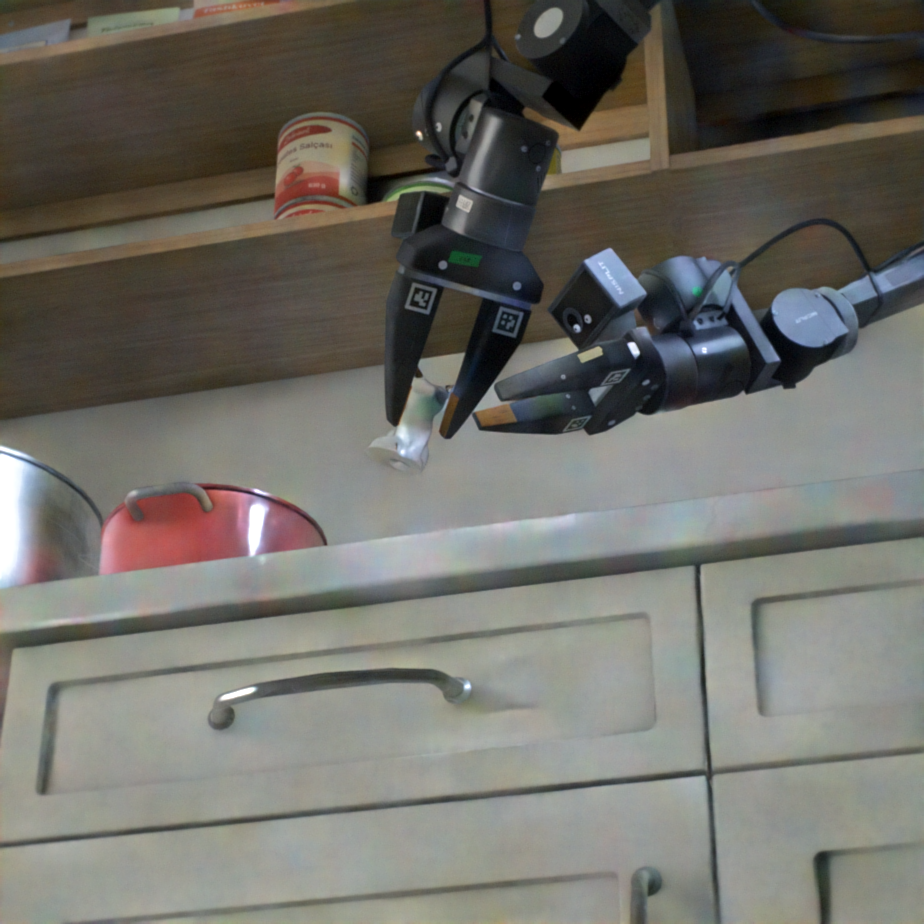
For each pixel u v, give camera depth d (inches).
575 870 52.84
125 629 59.72
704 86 94.11
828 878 51.48
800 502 55.81
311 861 54.69
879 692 53.63
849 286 69.01
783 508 55.84
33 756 58.30
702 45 92.03
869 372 85.62
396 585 57.70
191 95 94.63
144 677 59.08
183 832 56.00
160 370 91.89
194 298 87.75
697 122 93.75
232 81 93.90
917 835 51.21
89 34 101.64
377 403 90.68
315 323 89.13
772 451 84.81
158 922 55.15
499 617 57.04
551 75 58.86
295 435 90.85
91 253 86.11
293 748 56.82
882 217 83.45
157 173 98.91
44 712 58.99
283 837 55.23
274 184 97.85
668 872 52.24
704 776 53.35
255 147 97.43
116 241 99.04
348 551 58.40
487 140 58.33
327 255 85.44
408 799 54.98
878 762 52.39
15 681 59.70
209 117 95.80
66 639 60.20
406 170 96.37
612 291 64.74
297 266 86.02
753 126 93.50
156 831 56.56
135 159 98.12
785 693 54.23
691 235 84.38
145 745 57.96
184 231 98.35
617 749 54.24
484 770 54.83
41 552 73.77
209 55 92.58
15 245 100.45
